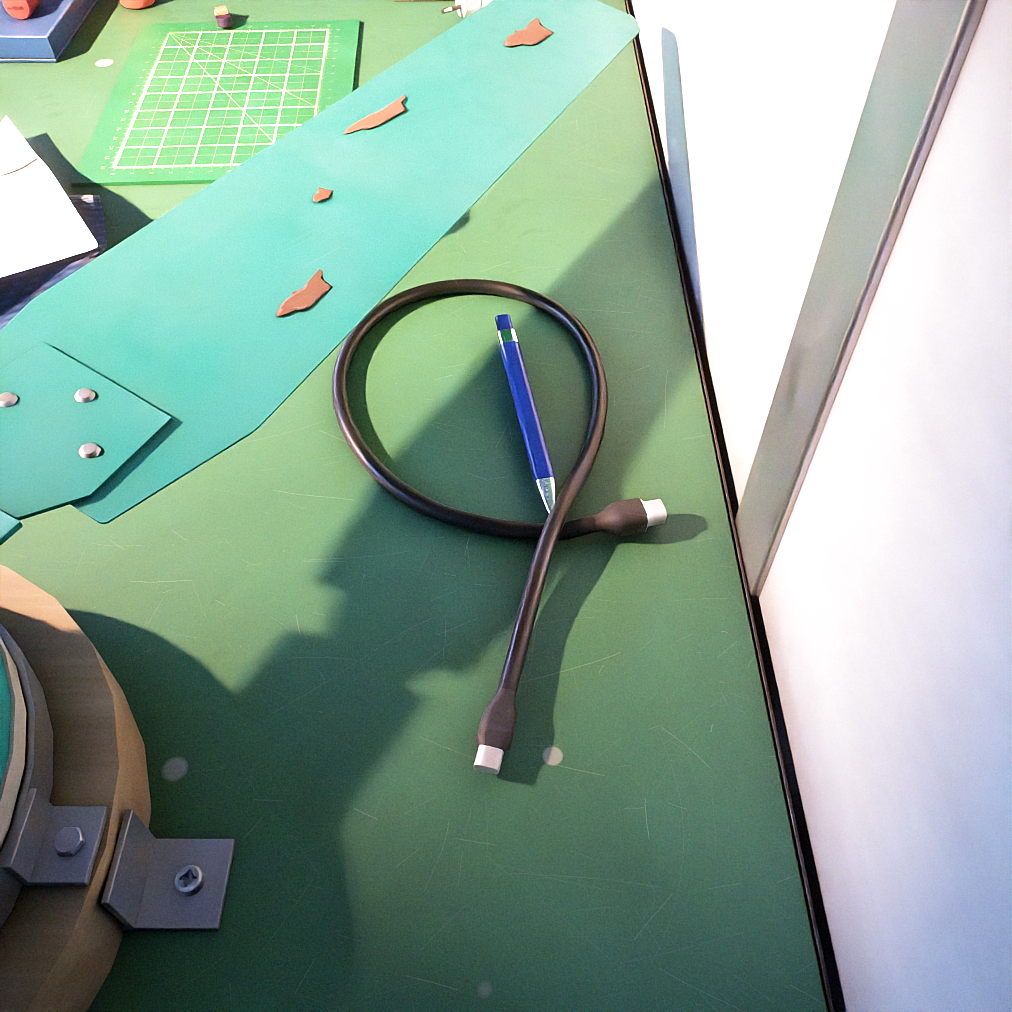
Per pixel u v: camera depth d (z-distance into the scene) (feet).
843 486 0.987
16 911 0.910
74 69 2.314
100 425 1.114
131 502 1.066
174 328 1.229
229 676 1.215
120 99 2.198
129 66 2.307
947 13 0.731
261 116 2.149
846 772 0.976
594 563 1.337
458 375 1.593
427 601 1.293
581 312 1.706
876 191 0.869
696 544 1.360
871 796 0.910
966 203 0.726
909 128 0.799
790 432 1.126
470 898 1.036
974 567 0.713
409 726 1.171
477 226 1.882
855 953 0.950
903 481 0.839
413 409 1.539
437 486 1.430
